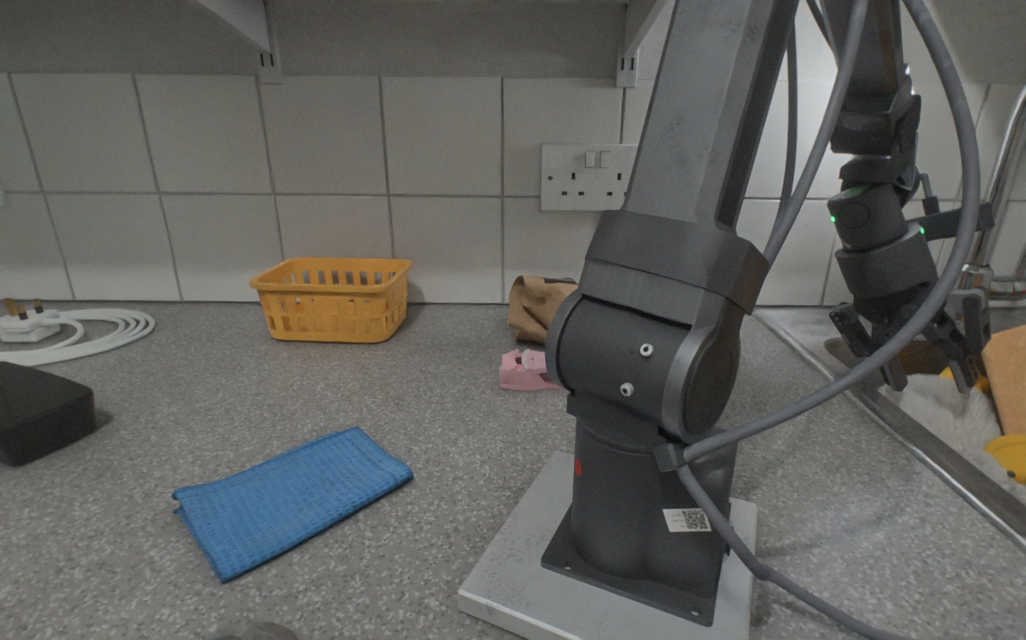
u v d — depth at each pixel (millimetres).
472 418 488
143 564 328
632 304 266
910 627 292
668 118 260
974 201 245
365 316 622
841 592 313
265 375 563
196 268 756
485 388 541
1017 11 655
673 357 243
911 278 503
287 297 619
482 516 370
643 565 293
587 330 275
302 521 350
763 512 376
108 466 417
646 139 268
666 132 260
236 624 290
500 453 438
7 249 745
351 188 719
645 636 269
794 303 779
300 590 311
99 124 690
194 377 558
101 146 699
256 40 619
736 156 251
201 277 761
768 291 772
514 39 663
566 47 666
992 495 392
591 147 693
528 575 304
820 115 690
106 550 338
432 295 772
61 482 399
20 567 325
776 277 765
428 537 351
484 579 301
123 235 739
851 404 518
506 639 283
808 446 452
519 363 573
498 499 386
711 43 248
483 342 650
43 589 310
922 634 288
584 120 691
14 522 360
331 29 658
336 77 672
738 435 252
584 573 300
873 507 382
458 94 679
